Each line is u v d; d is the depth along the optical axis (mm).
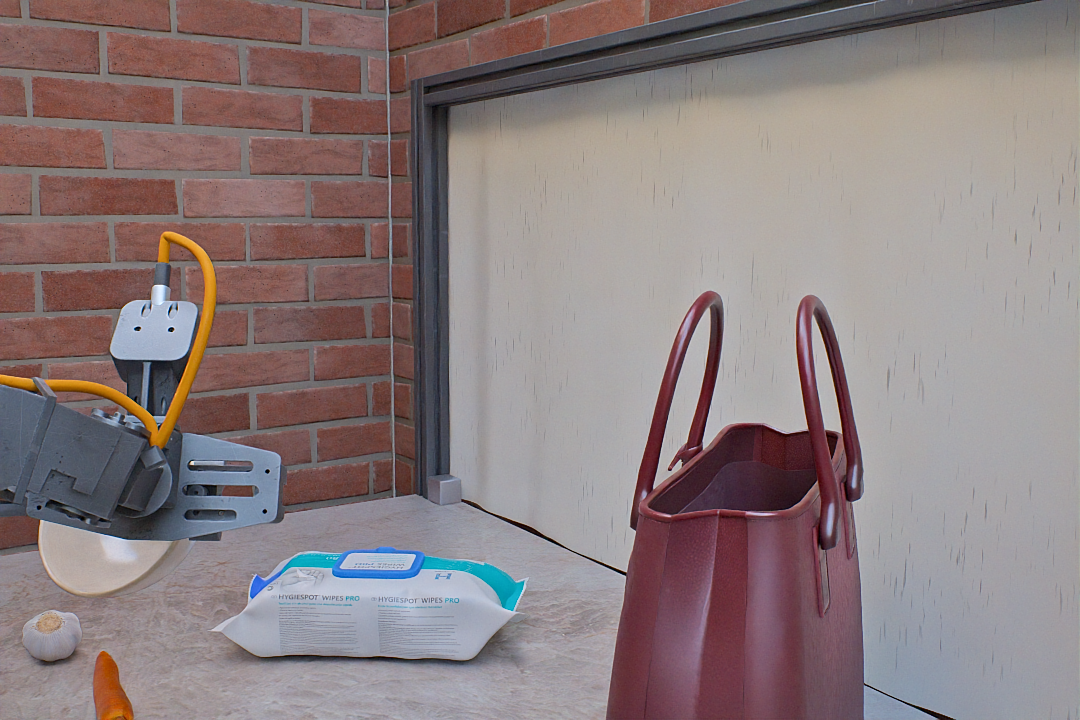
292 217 1919
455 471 1634
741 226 1092
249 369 1905
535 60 1294
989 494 872
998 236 848
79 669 1010
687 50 1065
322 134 1933
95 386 575
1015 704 868
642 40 1128
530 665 1023
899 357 929
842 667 769
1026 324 834
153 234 1789
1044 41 805
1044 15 804
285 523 1495
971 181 862
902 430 931
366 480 2053
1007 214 841
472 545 1398
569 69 1236
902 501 936
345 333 1998
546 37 1556
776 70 1035
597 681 988
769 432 912
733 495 937
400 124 1959
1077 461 808
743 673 643
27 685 975
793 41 983
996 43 837
